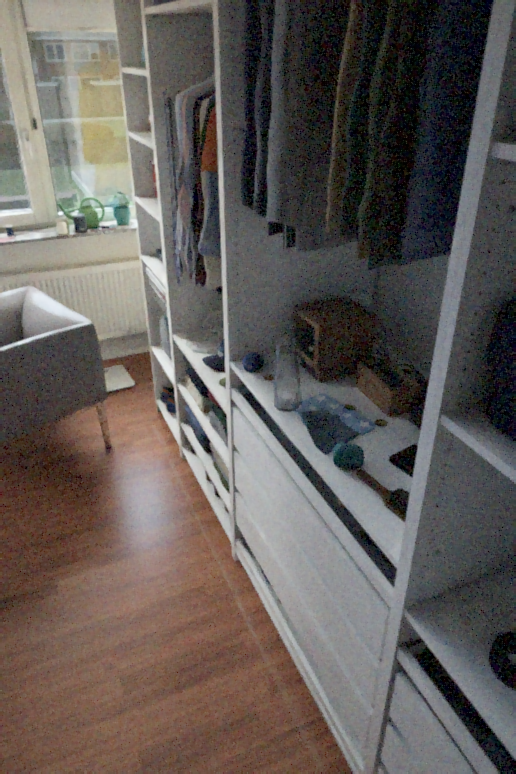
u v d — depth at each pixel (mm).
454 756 1136
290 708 1876
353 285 2000
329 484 1411
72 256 3570
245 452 1987
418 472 1042
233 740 1790
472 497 1108
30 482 2847
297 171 1403
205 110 1854
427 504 1059
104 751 1761
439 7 853
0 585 2303
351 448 1433
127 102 2579
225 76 1518
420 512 1063
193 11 1856
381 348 2024
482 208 789
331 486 1403
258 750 1764
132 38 2473
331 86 1312
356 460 1421
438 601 1212
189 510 2677
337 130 1119
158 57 2103
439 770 1200
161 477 2882
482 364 939
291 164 1385
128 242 3669
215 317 2511
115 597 2253
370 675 1418
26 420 2677
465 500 1103
